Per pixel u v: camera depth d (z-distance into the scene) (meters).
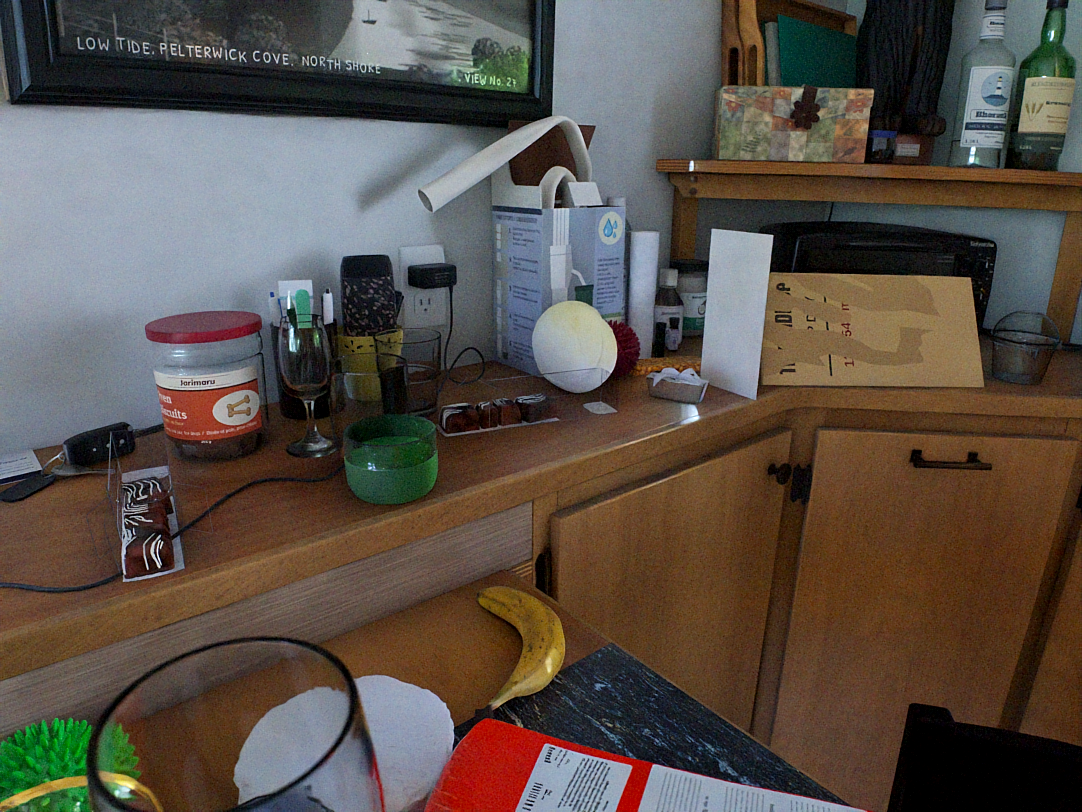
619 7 1.081
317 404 0.825
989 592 1.041
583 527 0.760
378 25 0.808
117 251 0.740
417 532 0.620
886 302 1.002
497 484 0.668
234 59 0.722
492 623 0.642
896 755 1.151
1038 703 1.076
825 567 1.056
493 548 0.711
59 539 0.554
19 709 0.464
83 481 0.659
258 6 0.722
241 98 0.728
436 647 0.608
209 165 0.776
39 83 0.611
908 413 0.989
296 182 0.842
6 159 0.656
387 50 0.822
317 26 0.765
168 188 0.756
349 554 0.581
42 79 0.611
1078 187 1.149
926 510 1.011
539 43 0.936
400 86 0.830
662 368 1.023
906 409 0.968
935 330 0.995
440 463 0.712
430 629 0.632
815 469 1.009
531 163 1.014
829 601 1.073
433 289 0.994
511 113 0.936
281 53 0.749
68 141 0.686
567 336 0.873
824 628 1.089
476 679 0.570
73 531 0.567
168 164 0.750
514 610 0.620
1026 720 1.095
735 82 1.264
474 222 1.015
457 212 0.993
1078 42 1.159
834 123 1.120
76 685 0.486
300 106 0.780
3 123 0.647
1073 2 1.151
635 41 1.118
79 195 0.704
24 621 0.450
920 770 0.461
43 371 0.723
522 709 0.537
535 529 0.741
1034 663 1.090
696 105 1.243
